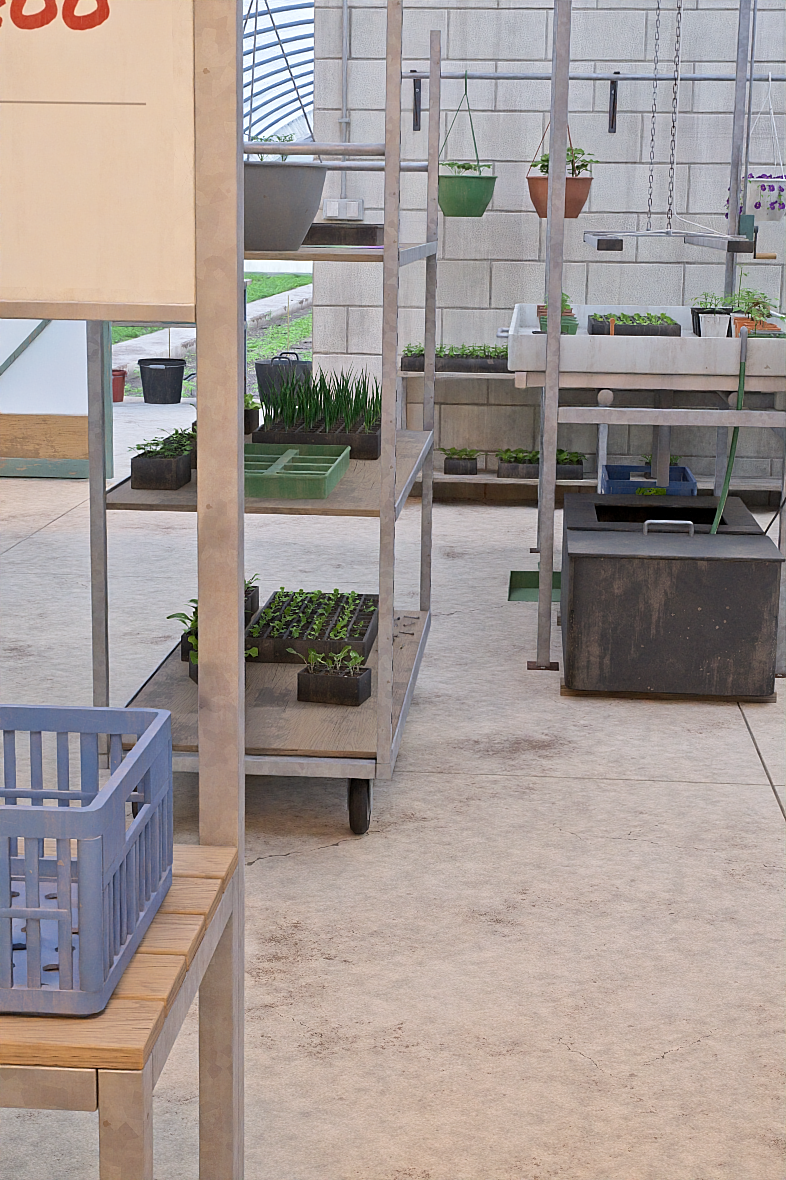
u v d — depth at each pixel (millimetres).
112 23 1720
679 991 2967
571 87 7702
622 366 4938
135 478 3652
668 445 5128
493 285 7882
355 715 3793
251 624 4355
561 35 4734
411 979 2995
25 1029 1439
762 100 7658
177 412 11250
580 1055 2736
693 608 4636
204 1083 1877
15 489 8097
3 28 1729
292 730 3676
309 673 3891
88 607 5737
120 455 9261
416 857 3560
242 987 1918
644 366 4934
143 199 1750
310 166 3449
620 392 5409
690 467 7971
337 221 7876
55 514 7458
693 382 4963
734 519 5183
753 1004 2923
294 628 4297
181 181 1744
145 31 1720
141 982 1529
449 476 7758
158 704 3854
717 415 4893
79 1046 1416
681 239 7788
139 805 1723
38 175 1752
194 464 3945
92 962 1440
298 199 3463
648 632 4656
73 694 4712
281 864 3511
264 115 32871
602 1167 2418
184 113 1732
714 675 4665
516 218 7822
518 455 7756
